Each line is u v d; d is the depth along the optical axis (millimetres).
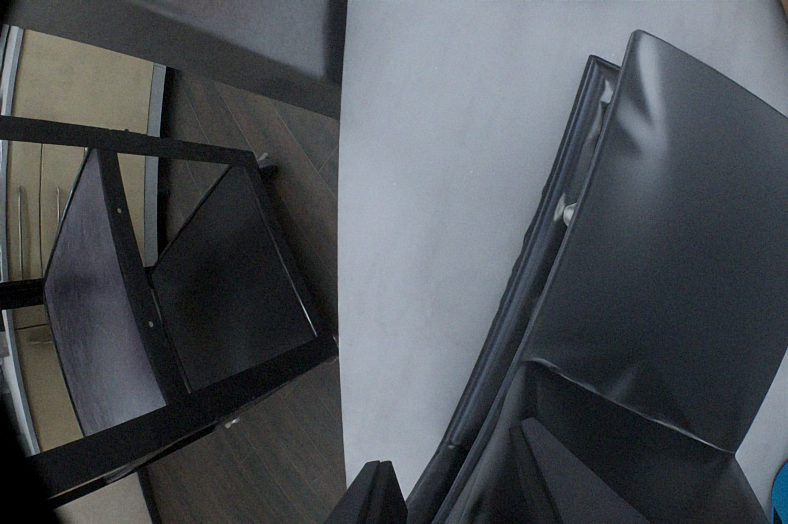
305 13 245
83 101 1014
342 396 278
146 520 1598
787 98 179
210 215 1128
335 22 280
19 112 754
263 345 1061
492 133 242
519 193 237
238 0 186
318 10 258
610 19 218
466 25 247
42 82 831
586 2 222
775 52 180
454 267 250
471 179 247
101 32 142
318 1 257
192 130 1428
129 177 1249
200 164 1408
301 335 1015
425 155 256
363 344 271
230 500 1423
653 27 209
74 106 978
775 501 163
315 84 279
